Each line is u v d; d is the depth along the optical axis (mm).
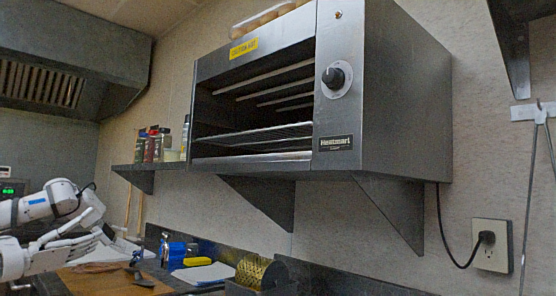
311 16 671
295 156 672
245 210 1479
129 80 2364
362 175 681
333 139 593
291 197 1242
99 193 3217
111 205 2897
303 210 1224
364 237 1024
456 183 845
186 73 2087
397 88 648
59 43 2062
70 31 2107
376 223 999
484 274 776
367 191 693
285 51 739
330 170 593
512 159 762
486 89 819
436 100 790
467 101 848
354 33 585
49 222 2690
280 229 1301
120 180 2793
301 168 643
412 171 678
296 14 706
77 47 2130
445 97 834
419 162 704
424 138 728
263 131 766
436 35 928
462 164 840
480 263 741
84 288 1087
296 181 1268
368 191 696
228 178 1047
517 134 760
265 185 1154
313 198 1195
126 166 1864
